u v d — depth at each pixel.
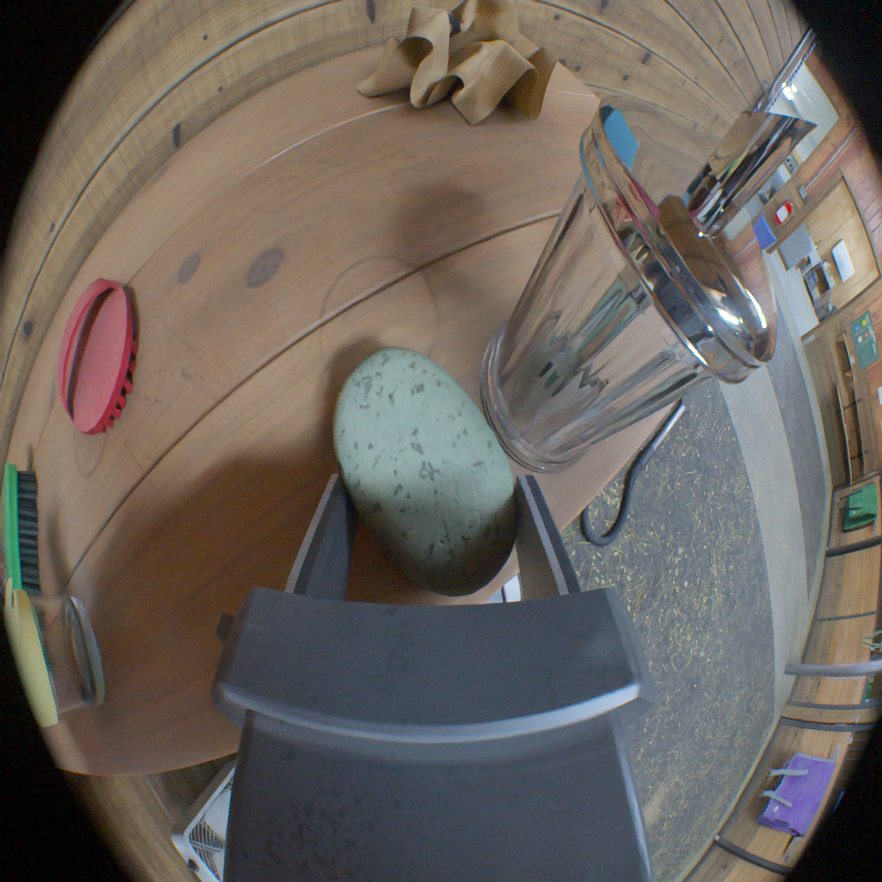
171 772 0.392
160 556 0.113
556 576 0.082
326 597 0.083
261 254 0.159
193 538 0.121
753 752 0.992
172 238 0.149
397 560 0.108
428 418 0.115
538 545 0.097
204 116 0.168
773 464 1.491
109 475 0.109
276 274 0.158
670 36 0.291
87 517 0.096
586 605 0.062
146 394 0.127
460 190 0.193
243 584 0.124
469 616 0.060
